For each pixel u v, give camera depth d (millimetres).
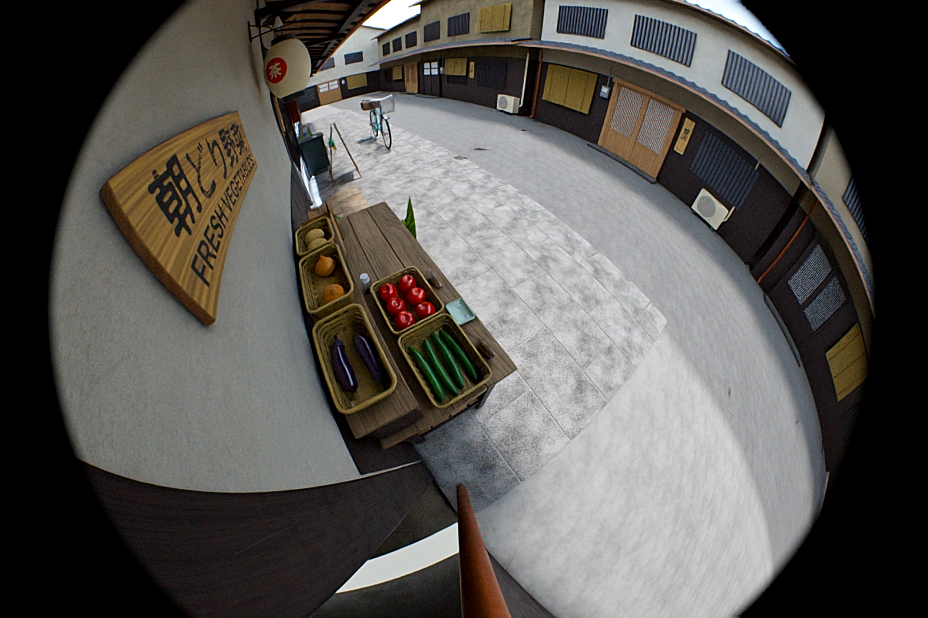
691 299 1911
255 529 83
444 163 3216
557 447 1208
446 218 2361
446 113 5758
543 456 1182
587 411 1326
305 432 289
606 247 2252
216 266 193
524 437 1252
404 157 3396
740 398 1201
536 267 2004
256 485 126
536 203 2614
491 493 1067
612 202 2886
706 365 1459
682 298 1910
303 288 576
